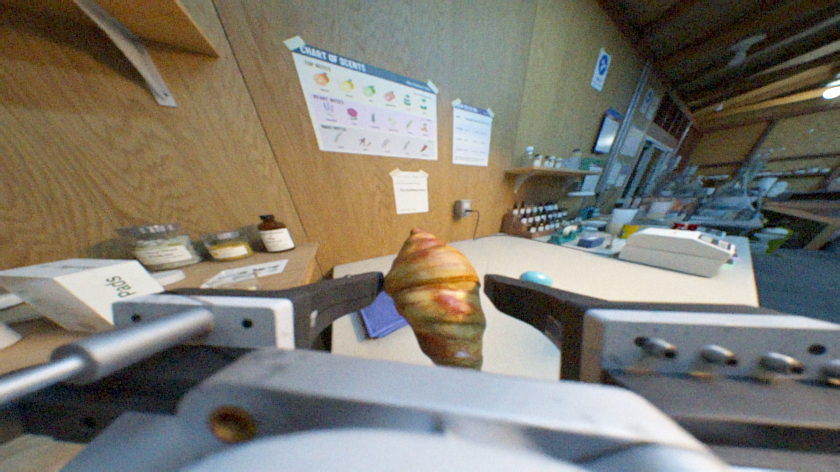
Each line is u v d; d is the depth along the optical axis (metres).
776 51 1.374
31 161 0.292
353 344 0.276
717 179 2.626
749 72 1.543
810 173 2.111
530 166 0.748
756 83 1.515
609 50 0.920
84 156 0.313
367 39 0.441
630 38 0.971
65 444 0.096
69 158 0.307
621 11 0.857
